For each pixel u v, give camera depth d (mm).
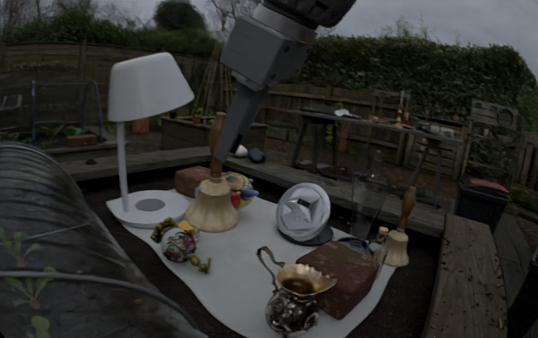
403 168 4159
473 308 238
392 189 1853
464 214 1559
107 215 526
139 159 762
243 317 315
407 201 457
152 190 661
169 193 657
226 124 295
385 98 4434
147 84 435
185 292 349
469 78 4315
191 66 6175
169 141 3467
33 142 1274
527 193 2523
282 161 3689
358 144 4890
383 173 3642
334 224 638
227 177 583
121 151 486
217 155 321
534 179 2429
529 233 1719
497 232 1793
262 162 906
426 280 413
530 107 4594
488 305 236
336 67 6178
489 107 3436
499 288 266
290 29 219
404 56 5268
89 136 1516
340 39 6332
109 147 1645
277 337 286
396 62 5455
